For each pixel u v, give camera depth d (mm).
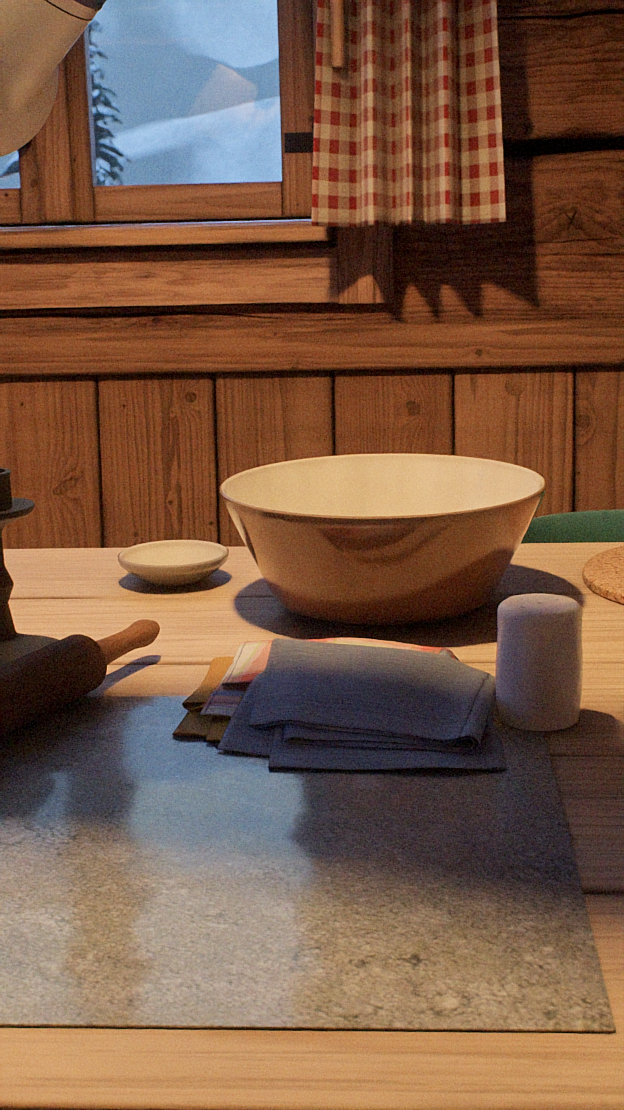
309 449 1890
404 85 1682
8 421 1910
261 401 1887
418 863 727
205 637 1100
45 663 929
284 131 1914
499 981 619
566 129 1833
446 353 1845
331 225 1737
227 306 1906
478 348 1841
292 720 882
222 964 639
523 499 1070
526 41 1811
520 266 1870
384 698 897
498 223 1859
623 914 675
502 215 1702
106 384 1896
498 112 1682
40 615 1167
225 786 826
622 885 703
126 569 1225
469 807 790
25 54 822
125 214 1950
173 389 1892
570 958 636
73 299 1896
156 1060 573
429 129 1727
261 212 1939
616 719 915
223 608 1173
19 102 850
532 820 772
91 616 1161
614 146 1915
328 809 792
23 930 672
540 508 1881
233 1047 580
